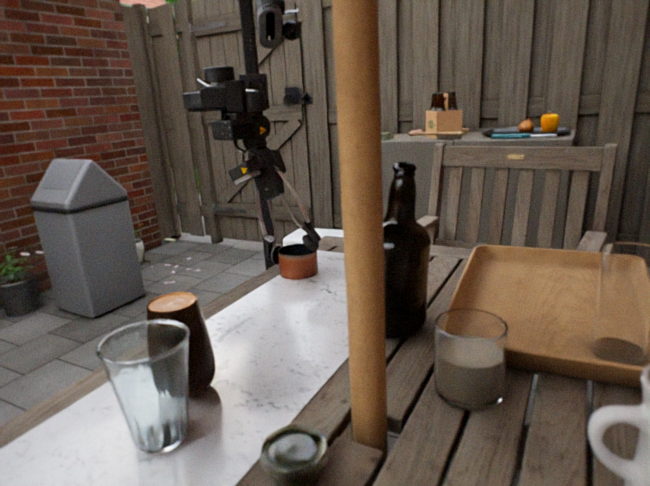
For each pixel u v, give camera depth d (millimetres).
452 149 1660
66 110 3077
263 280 954
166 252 3700
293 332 732
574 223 1459
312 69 2977
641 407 374
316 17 2863
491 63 2507
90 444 515
